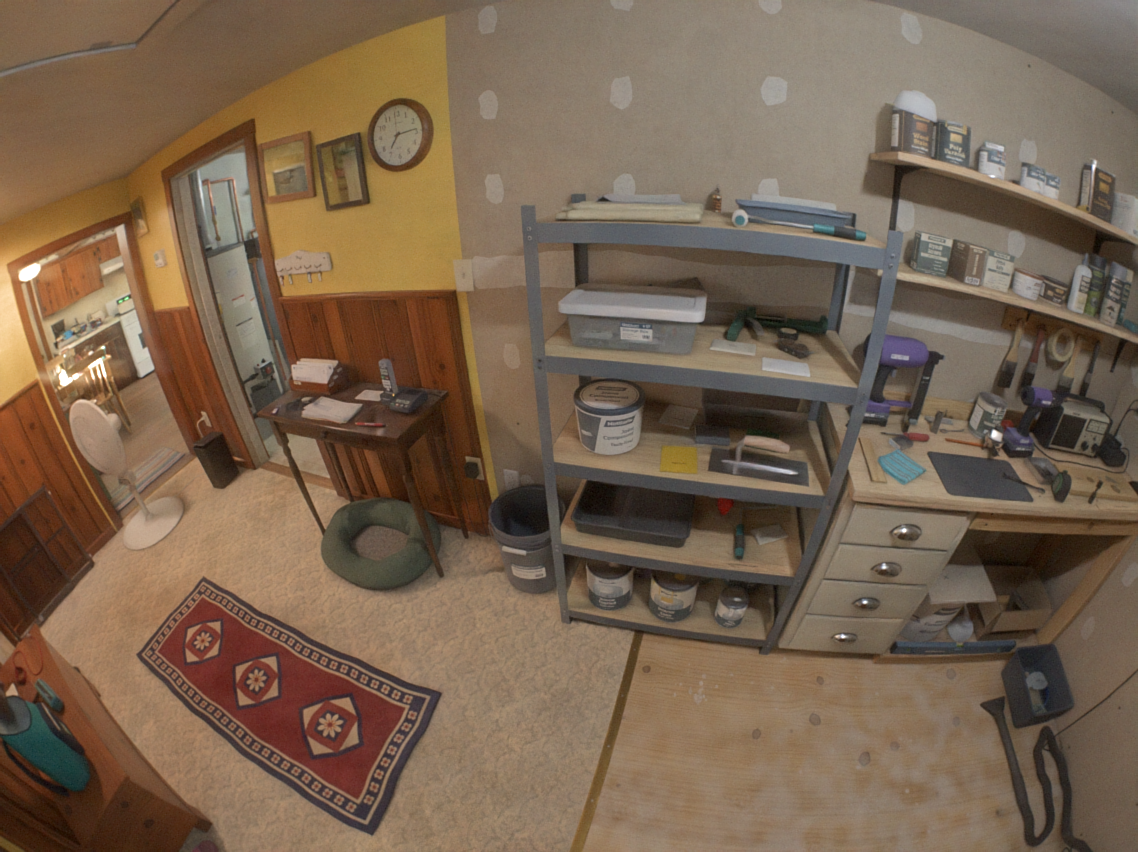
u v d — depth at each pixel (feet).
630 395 4.189
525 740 4.136
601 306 3.429
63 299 9.746
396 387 5.362
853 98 2.943
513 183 4.202
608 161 3.876
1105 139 1.940
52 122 1.579
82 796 1.246
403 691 4.544
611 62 3.355
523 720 4.350
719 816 3.266
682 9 2.923
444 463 6.067
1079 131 2.082
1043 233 2.823
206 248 7.402
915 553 3.468
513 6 3.195
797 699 4.326
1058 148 2.312
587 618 5.349
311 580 5.970
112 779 1.615
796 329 4.003
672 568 4.494
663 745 4.043
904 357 3.578
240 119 4.361
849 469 3.465
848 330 4.061
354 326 5.591
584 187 4.064
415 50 3.596
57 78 1.058
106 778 1.584
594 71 3.435
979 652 3.992
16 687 1.682
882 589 3.776
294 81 3.966
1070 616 3.317
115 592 4.994
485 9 3.248
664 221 2.934
